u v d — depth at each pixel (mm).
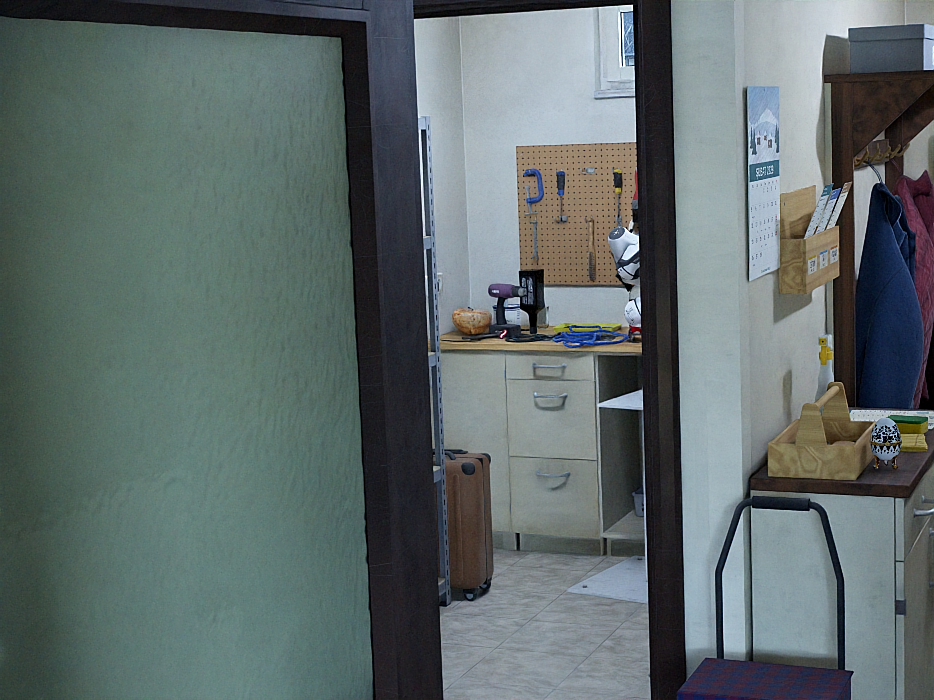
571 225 7138
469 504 6147
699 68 3543
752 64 3658
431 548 2131
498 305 6934
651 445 3707
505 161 7238
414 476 1957
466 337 6894
